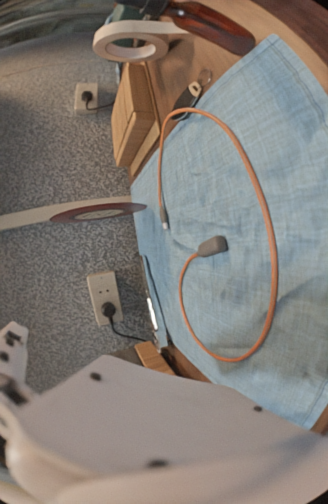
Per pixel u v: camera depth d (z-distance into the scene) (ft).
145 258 1.168
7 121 1.016
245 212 0.376
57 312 1.298
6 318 1.109
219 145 0.399
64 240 1.329
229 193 0.412
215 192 0.461
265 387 0.333
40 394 1.163
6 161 1.080
